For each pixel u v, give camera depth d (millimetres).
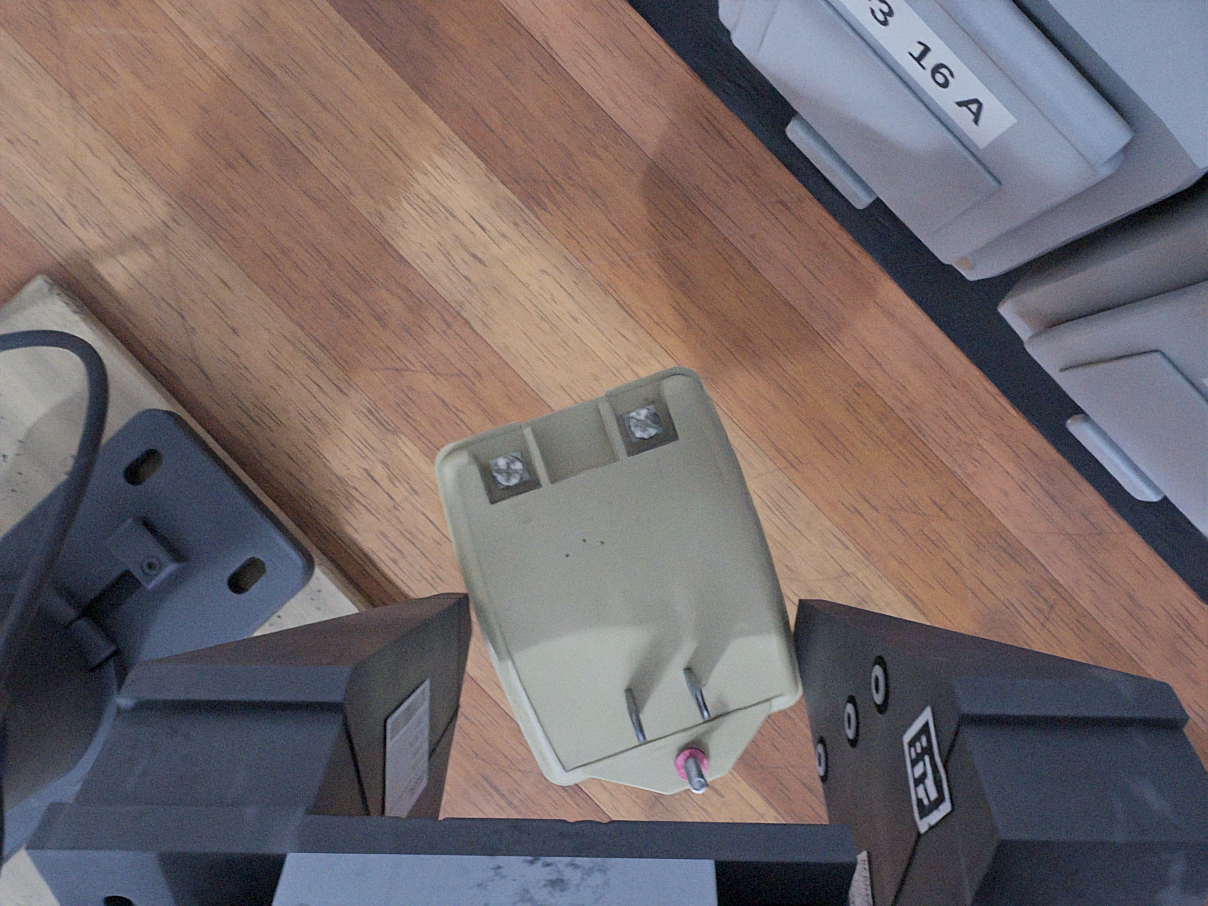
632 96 329
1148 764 104
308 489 328
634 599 193
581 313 329
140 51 324
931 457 333
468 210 328
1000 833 97
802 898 94
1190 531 567
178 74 325
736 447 331
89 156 324
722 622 194
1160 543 608
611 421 190
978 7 132
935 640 141
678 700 195
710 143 330
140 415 304
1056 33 134
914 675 123
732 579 194
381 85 327
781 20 174
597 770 194
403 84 327
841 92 177
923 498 333
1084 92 132
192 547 305
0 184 324
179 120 325
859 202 204
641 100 329
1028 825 98
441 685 169
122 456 304
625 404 197
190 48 325
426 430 328
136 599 305
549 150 328
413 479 329
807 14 165
